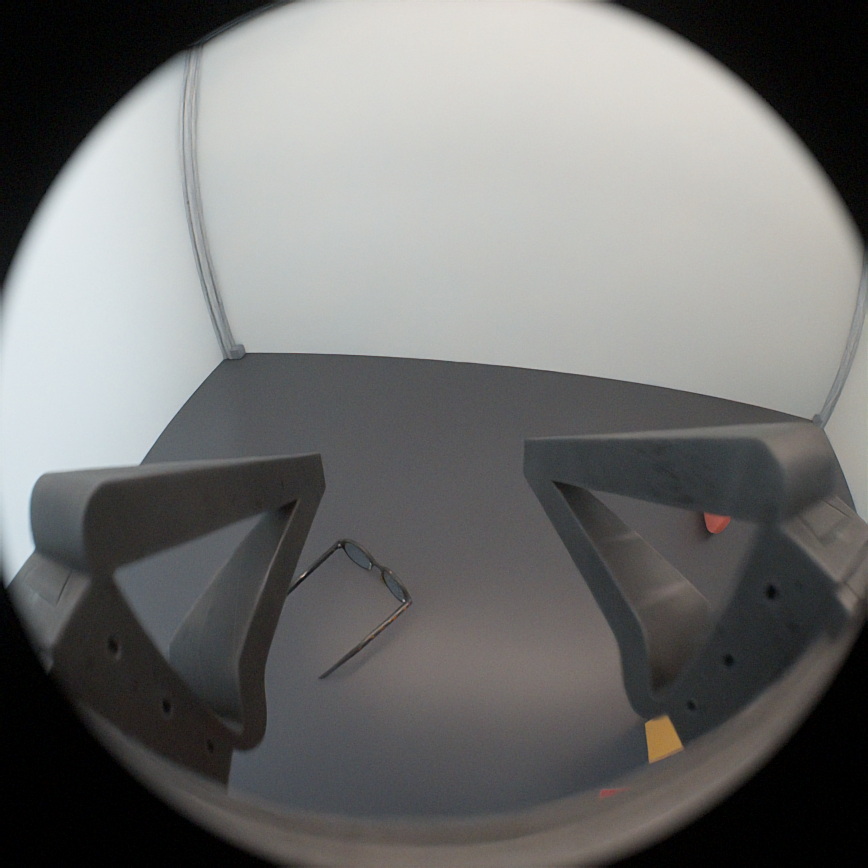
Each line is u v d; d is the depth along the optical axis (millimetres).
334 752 271
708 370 648
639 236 512
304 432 629
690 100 274
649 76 272
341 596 419
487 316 687
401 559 458
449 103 413
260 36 253
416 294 680
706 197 412
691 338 613
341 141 479
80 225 270
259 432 632
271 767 239
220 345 801
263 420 655
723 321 564
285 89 386
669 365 668
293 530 76
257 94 385
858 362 393
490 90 384
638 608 53
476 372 740
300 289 705
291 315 752
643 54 233
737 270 482
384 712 314
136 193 381
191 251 620
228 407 689
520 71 345
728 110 242
